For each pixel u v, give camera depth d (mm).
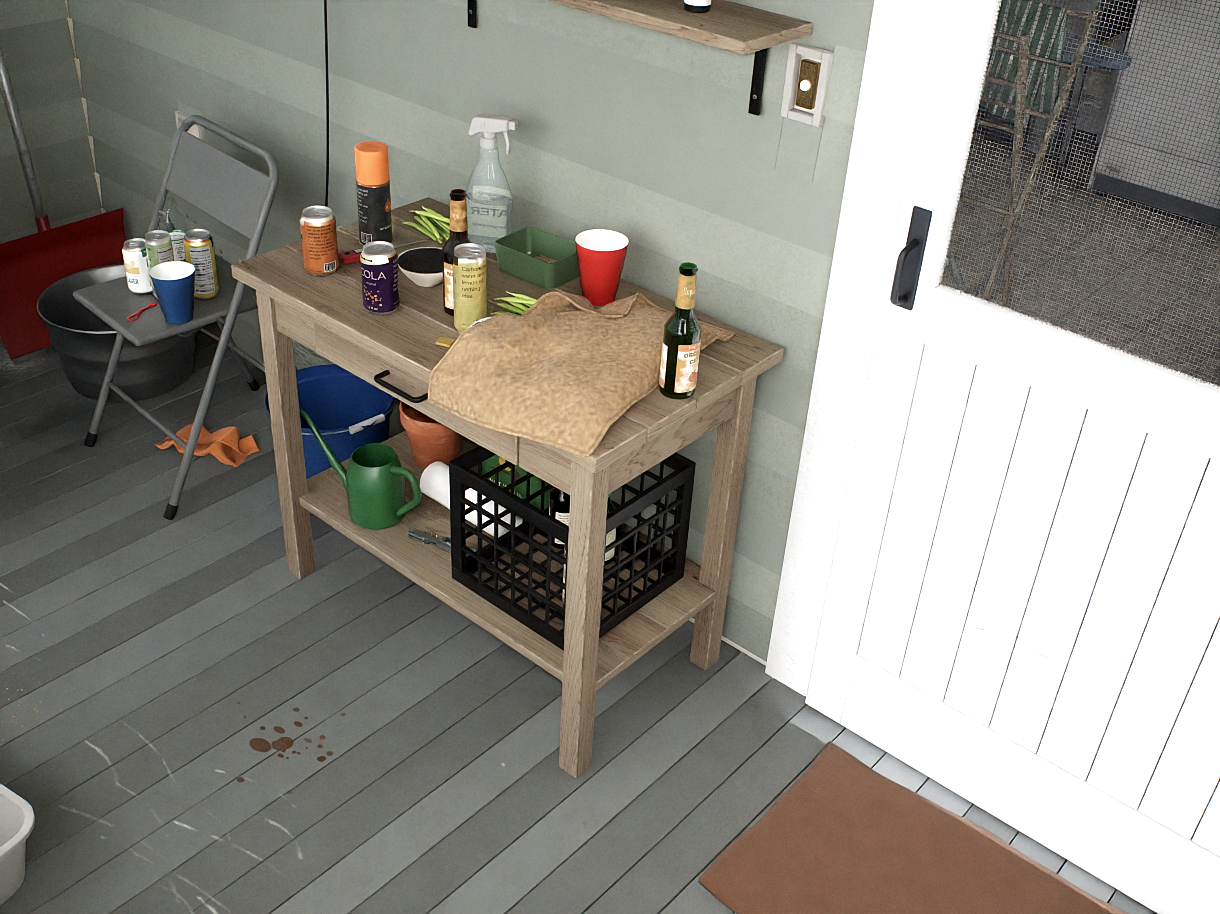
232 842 2181
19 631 2595
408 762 2357
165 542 2869
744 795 2334
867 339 2110
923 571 2198
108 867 2122
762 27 1900
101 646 2572
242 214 2816
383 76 2685
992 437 1996
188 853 2156
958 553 2131
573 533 2050
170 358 3350
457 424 2157
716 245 2259
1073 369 1848
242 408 3365
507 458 2099
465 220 2172
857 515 2239
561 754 2343
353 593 2755
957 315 1943
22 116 3505
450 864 2168
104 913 2046
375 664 2573
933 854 2232
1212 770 1965
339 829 2218
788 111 2036
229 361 3571
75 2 3434
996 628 2140
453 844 2204
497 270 2424
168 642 2593
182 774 2302
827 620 2392
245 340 3537
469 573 2446
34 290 3531
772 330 2250
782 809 2297
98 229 3627
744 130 2118
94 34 3440
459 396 2045
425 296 2315
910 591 2236
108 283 2955
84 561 2796
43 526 2893
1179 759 1998
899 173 1945
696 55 2121
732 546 2460
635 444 1965
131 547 2847
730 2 2021
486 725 2447
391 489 2550
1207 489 1789
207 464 3138
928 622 2236
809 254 2136
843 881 2172
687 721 2485
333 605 2718
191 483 3066
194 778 2296
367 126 2787
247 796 2268
